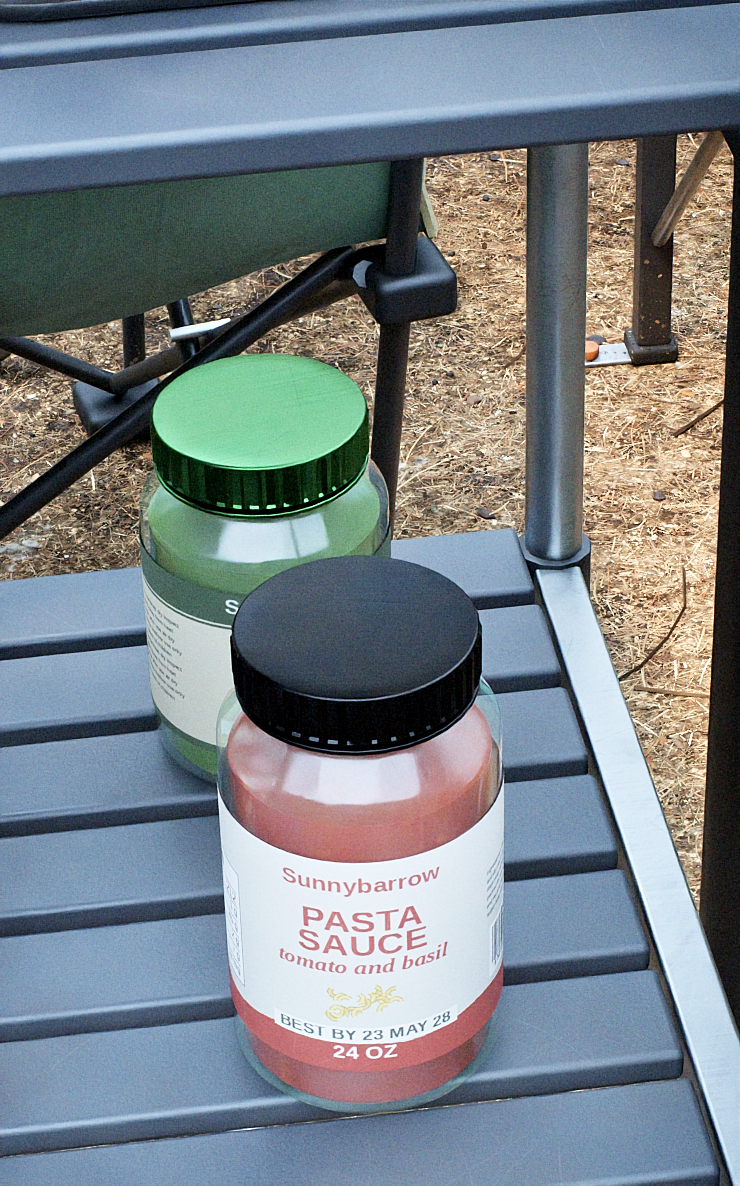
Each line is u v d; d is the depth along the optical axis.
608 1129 1.008
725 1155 1.003
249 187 1.592
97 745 1.170
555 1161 0.998
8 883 1.112
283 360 1.118
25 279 1.576
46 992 1.069
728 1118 1.015
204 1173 1.001
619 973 1.064
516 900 1.094
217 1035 1.049
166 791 1.148
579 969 1.075
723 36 0.737
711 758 1.536
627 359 2.362
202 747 1.135
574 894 1.095
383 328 1.697
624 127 0.722
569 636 1.215
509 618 1.218
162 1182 0.999
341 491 1.086
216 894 1.105
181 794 1.146
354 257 1.694
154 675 1.143
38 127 0.717
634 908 1.089
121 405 2.305
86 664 1.208
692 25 0.742
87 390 2.323
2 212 1.534
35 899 1.105
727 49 0.732
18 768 1.162
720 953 1.597
